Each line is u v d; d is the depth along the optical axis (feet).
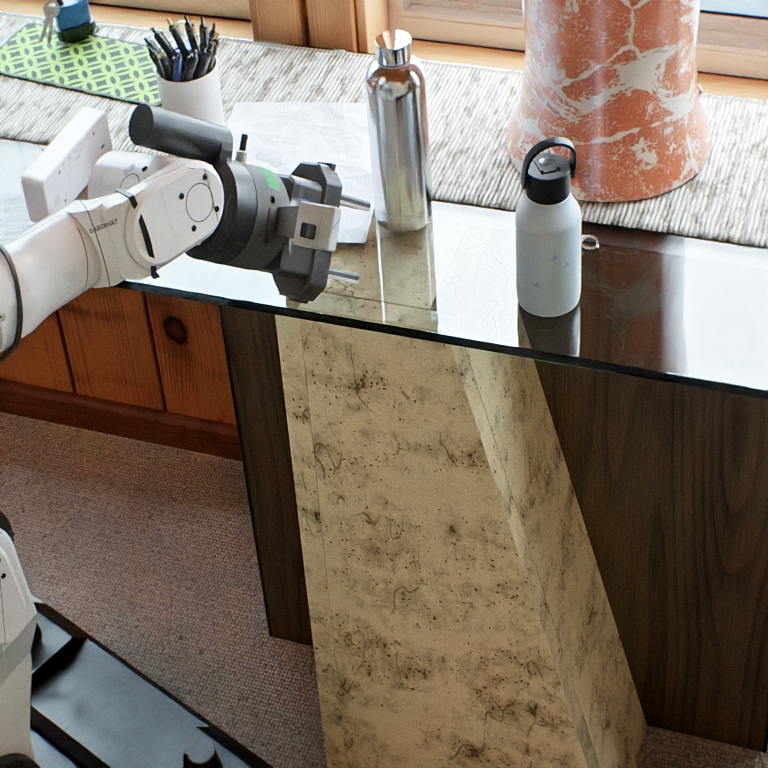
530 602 6.323
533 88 6.132
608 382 6.379
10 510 8.891
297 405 6.151
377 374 5.921
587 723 6.787
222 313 6.878
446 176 6.334
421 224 6.084
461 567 6.344
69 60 7.218
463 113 6.659
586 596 6.850
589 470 6.688
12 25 7.533
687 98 6.078
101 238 4.347
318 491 6.378
